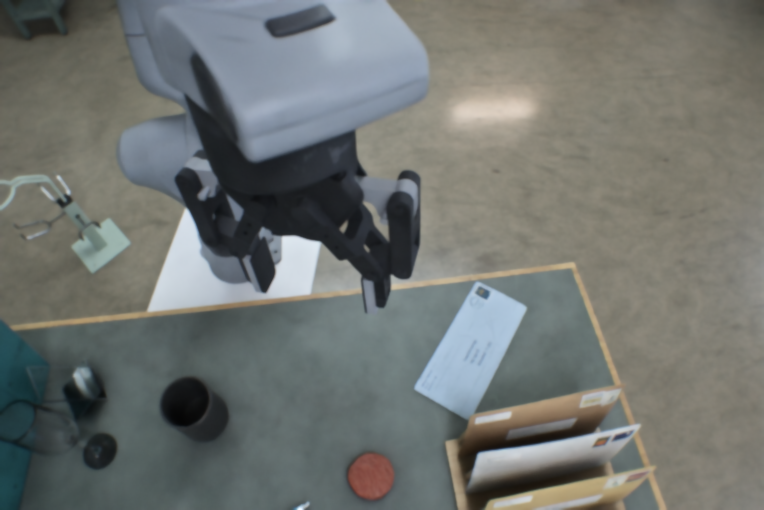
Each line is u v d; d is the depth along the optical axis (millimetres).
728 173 2139
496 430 639
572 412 638
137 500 672
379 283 286
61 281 1784
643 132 2278
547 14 2868
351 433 737
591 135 2253
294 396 768
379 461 700
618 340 1671
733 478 1404
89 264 1822
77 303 1732
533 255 1869
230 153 196
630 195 2048
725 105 2423
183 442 722
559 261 1855
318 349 813
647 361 1625
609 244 1901
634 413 1525
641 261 1857
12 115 2340
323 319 844
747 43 2774
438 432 739
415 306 860
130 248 1872
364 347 816
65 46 2689
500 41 2677
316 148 201
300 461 712
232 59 131
